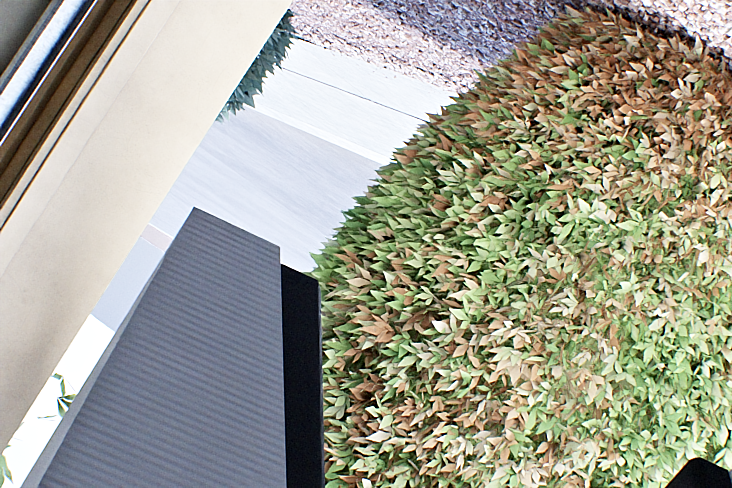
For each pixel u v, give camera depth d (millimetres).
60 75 2976
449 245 4323
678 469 4076
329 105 9401
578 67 4417
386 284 4341
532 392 4077
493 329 4138
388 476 4100
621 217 4245
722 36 4246
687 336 4099
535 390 4080
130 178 3012
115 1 2988
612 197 4261
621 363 4148
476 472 4070
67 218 2971
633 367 4128
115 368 51
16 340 2980
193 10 2990
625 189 4262
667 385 4138
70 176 2953
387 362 4210
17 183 2904
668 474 4095
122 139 2985
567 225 4227
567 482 4215
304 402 56
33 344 2999
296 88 9543
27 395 3017
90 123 2935
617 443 4065
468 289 4179
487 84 4710
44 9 3135
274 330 57
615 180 4338
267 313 58
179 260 57
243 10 3039
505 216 4489
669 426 4079
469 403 4085
